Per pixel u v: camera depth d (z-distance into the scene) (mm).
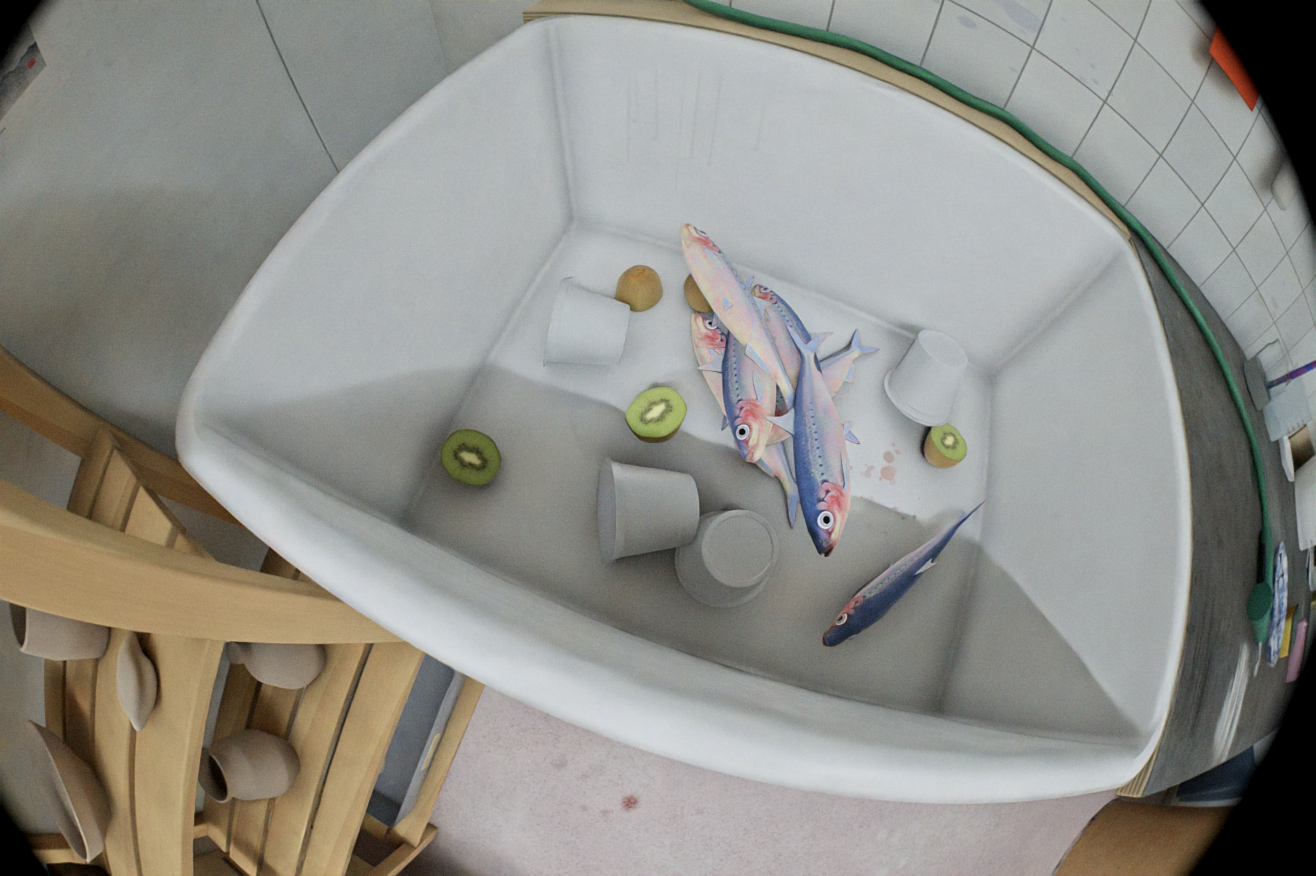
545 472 483
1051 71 207
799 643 413
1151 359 203
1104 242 257
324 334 277
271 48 264
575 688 142
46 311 155
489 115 338
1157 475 181
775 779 132
